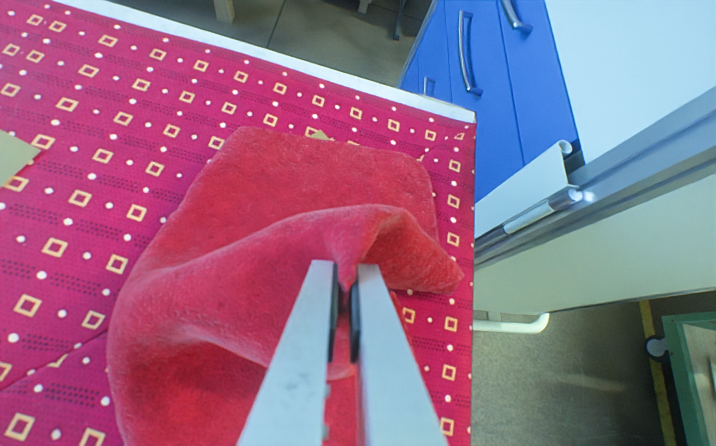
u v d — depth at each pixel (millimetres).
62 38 179
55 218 147
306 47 1421
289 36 1423
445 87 662
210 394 132
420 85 818
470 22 588
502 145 446
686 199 279
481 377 1073
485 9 539
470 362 164
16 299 133
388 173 190
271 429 55
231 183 160
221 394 133
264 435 54
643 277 518
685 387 1052
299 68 210
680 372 1074
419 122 213
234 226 157
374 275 105
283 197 168
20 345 128
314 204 171
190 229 150
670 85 244
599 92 303
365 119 204
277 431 55
